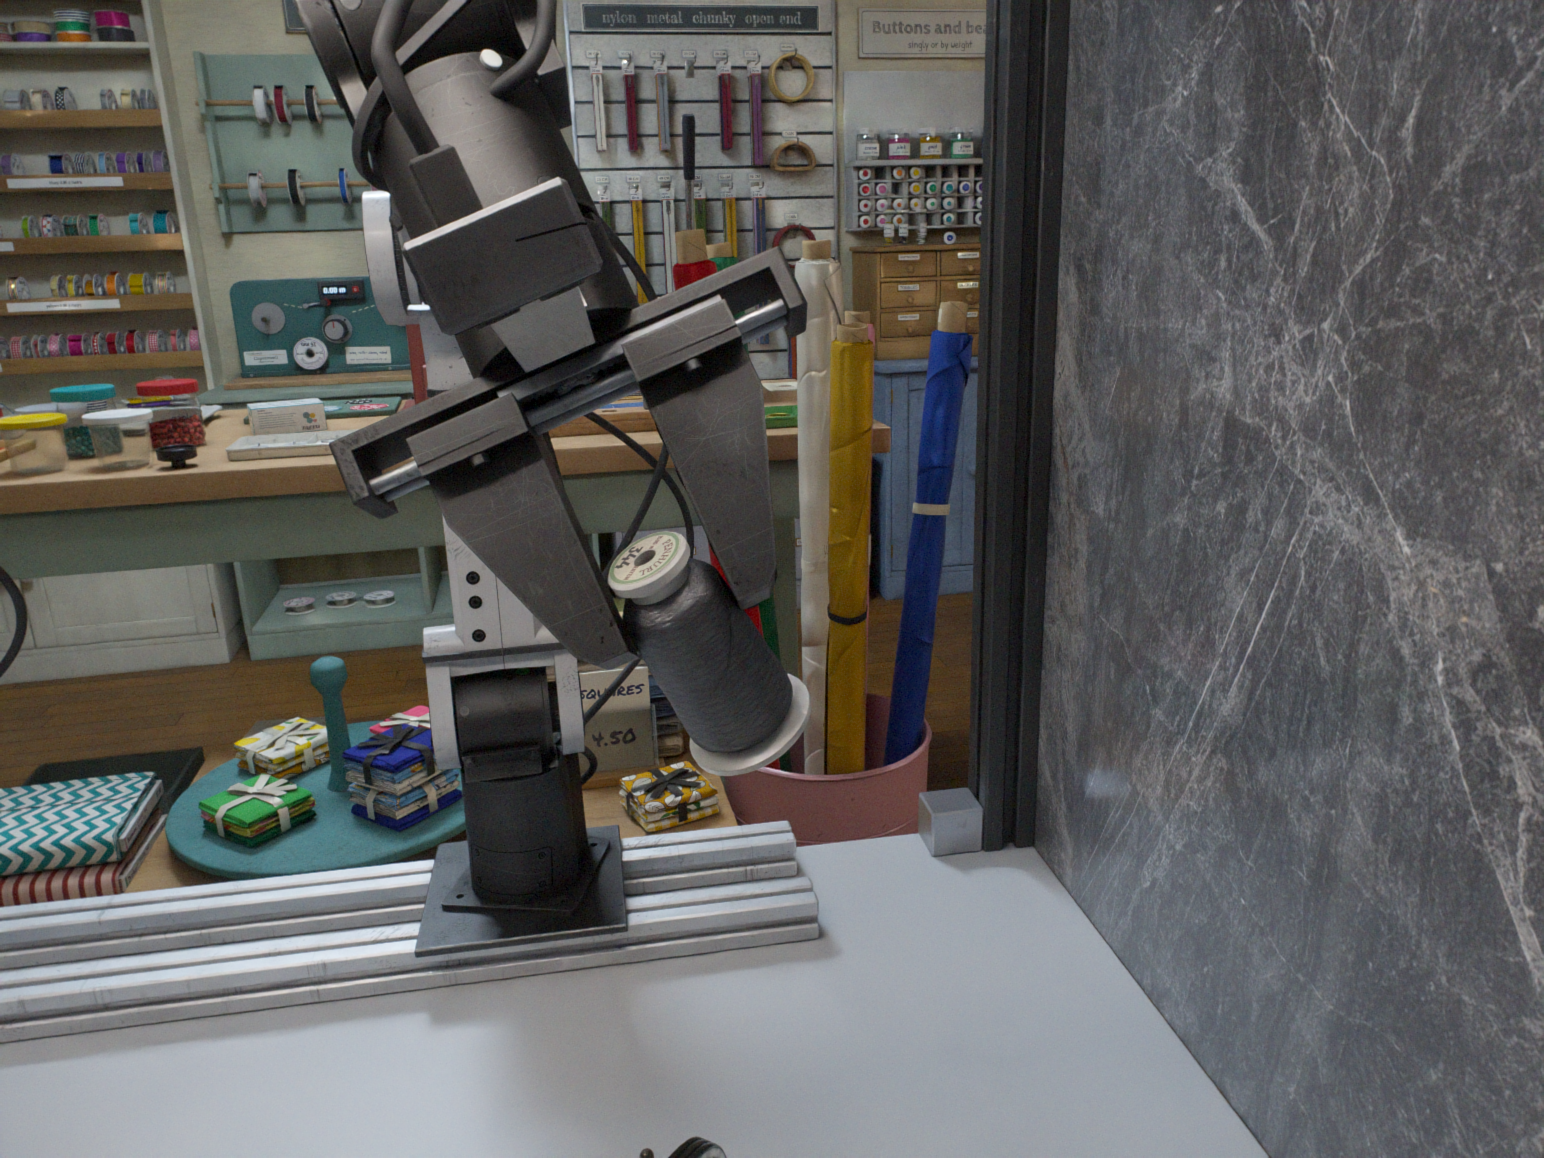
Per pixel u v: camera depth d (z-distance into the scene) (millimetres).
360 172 362
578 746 713
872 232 3879
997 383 744
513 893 721
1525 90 366
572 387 352
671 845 816
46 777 2029
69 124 3194
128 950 750
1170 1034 650
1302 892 519
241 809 1294
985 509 793
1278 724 528
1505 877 399
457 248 264
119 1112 615
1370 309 445
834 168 3773
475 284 267
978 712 837
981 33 3756
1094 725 728
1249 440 534
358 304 3421
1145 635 651
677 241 1343
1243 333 532
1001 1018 667
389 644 3485
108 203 3375
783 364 3925
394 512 361
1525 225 370
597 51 3525
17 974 686
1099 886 740
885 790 1522
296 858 1260
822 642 1566
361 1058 650
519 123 343
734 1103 608
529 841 714
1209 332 560
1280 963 541
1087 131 674
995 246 727
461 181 277
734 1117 598
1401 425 433
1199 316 568
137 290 3367
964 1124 589
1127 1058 632
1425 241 414
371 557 3826
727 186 3719
